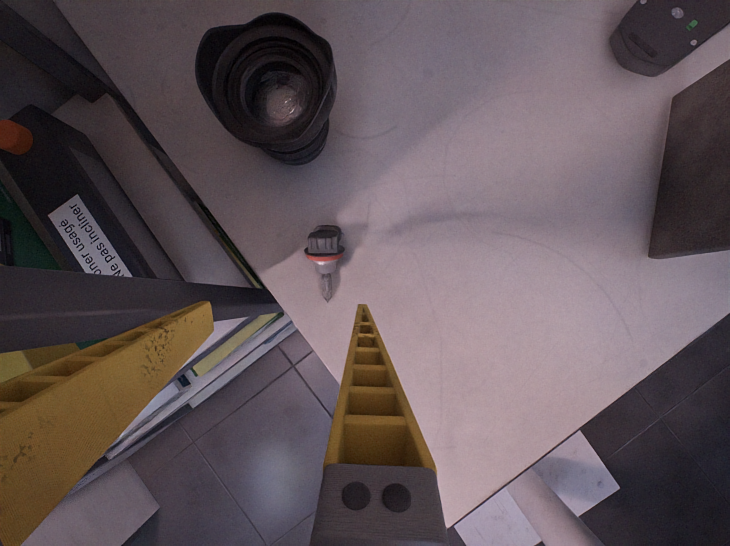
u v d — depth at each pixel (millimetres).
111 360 96
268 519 1161
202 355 396
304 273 282
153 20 296
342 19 290
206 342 384
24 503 73
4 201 384
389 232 281
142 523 1086
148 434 857
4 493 69
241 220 286
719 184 222
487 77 283
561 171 278
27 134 324
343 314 280
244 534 1162
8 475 69
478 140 281
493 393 272
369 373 89
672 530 1110
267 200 286
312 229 283
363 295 280
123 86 295
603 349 271
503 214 278
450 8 287
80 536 922
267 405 1177
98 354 103
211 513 1169
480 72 283
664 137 276
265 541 1158
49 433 78
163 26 296
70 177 327
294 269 283
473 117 282
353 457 70
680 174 254
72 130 372
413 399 275
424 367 275
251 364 1083
